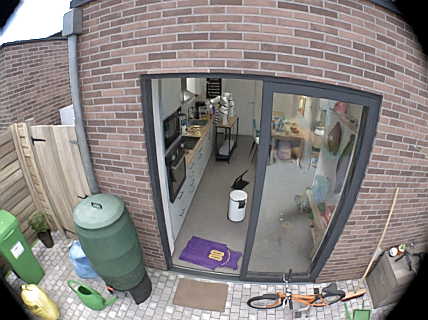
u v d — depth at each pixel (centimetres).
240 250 270.0
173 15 123.1
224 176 450.6
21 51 185.8
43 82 247.0
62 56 275.2
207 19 121.2
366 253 174.4
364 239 167.1
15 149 203.0
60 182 212.2
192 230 307.0
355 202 153.4
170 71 140.3
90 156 180.6
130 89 150.7
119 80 149.1
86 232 139.3
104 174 189.7
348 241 171.2
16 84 193.5
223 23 120.7
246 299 199.3
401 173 132.3
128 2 122.1
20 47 181.4
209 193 395.0
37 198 241.2
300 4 104.5
